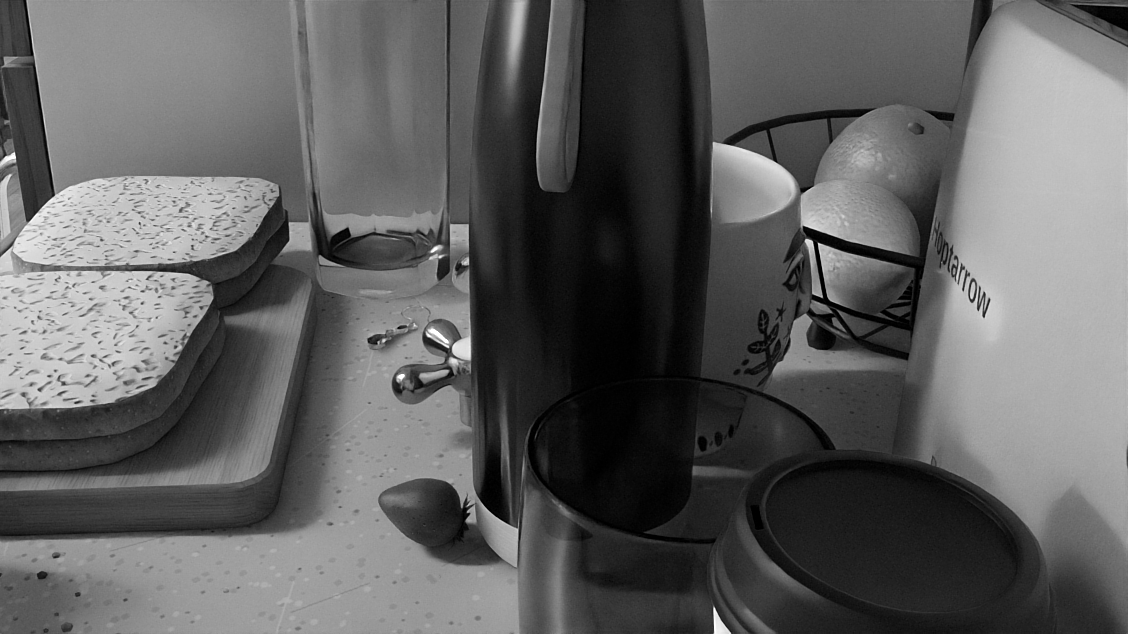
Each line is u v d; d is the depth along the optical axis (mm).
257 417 428
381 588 370
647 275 326
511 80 313
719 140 641
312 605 362
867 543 217
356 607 361
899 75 626
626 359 335
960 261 310
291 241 633
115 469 395
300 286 535
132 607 358
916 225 501
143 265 494
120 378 403
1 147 3530
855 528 221
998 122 288
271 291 529
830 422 468
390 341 527
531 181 317
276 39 617
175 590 366
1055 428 251
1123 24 319
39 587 365
